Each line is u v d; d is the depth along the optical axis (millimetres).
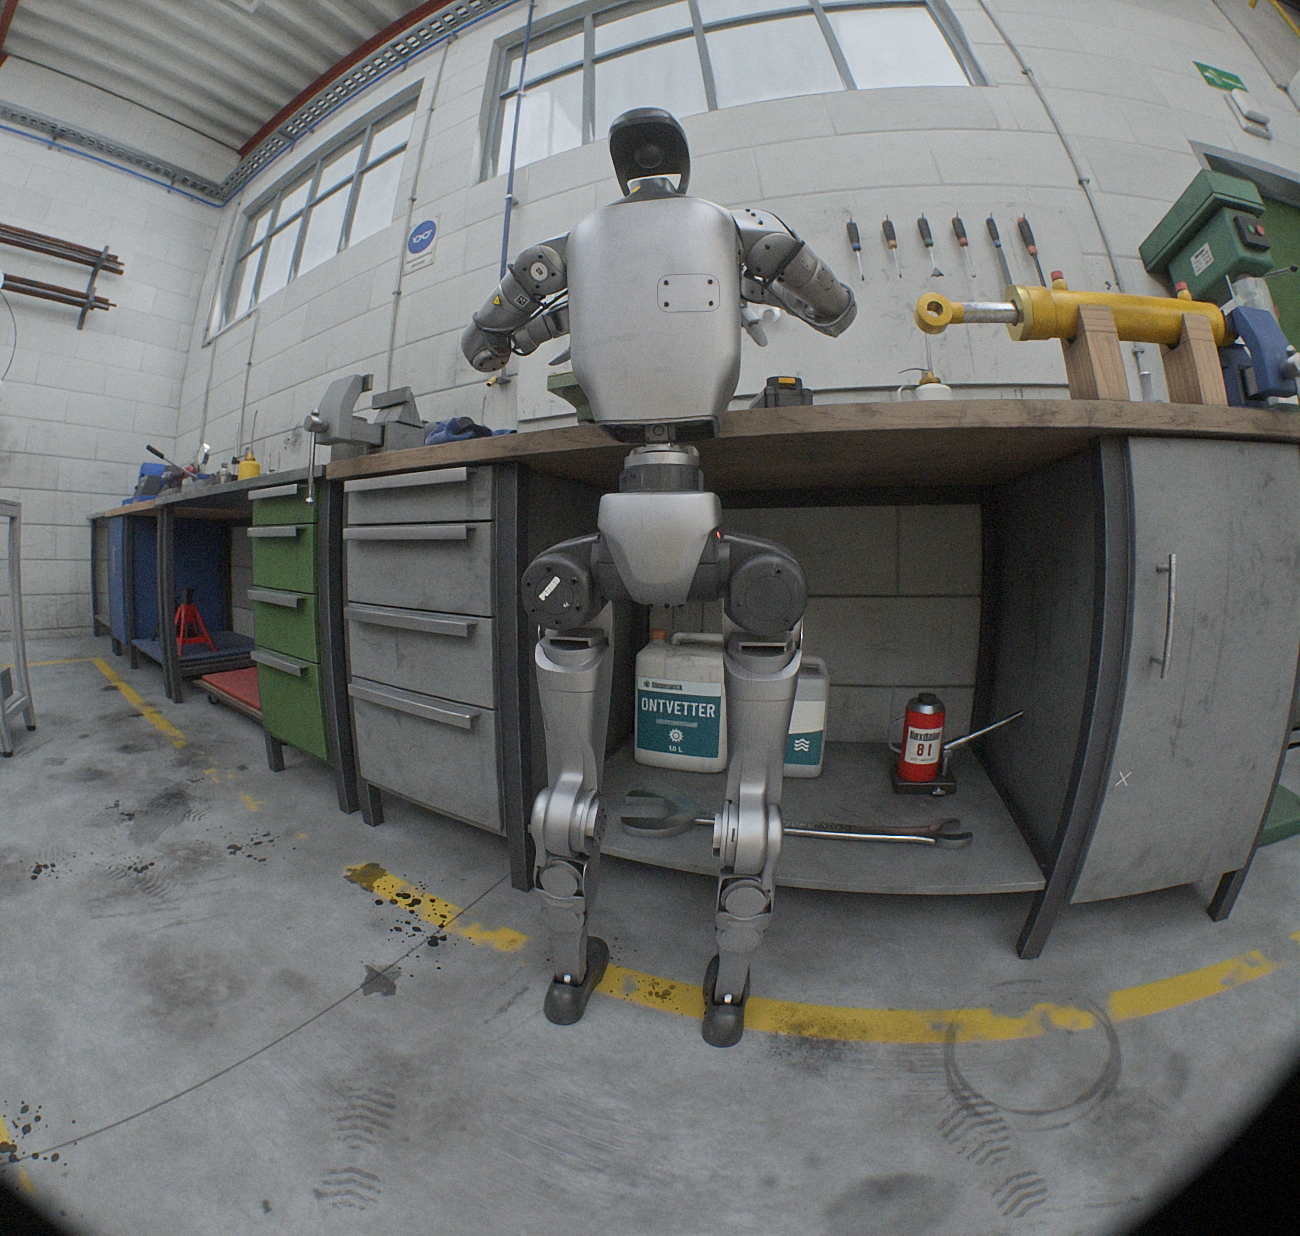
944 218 1126
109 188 2315
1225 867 283
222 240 3244
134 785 976
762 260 549
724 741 1114
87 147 1997
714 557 521
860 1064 381
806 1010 511
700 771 1113
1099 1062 195
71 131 1806
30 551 2172
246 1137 213
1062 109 887
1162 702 412
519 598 899
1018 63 929
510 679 892
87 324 2451
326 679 1136
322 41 2367
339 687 1141
